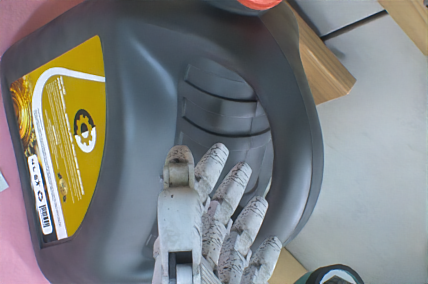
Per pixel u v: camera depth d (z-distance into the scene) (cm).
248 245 66.4
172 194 54.3
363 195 115.7
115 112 74.7
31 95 83.7
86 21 76.3
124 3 73.9
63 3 93.1
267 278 66.7
